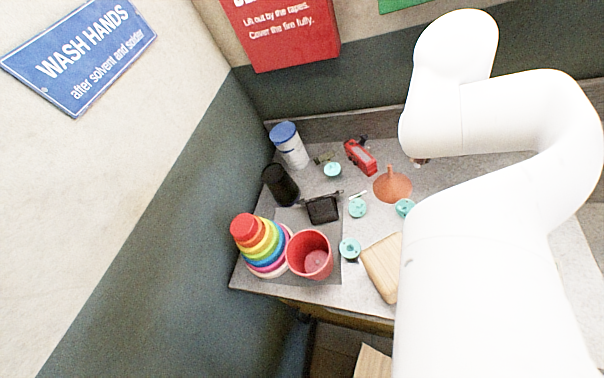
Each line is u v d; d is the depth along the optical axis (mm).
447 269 146
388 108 719
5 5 344
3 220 334
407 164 732
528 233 154
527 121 230
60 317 383
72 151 395
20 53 347
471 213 162
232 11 555
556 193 170
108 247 437
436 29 276
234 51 696
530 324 121
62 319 385
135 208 478
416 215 188
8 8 346
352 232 667
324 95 750
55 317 378
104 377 435
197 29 628
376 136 813
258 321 850
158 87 526
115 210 447
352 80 691
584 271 487
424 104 271
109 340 440
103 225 430
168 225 540
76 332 400
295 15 533
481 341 119
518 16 511
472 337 121
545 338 118
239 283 689
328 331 1330
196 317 608
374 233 646
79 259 401
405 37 577
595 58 548
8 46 343
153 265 509
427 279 150
